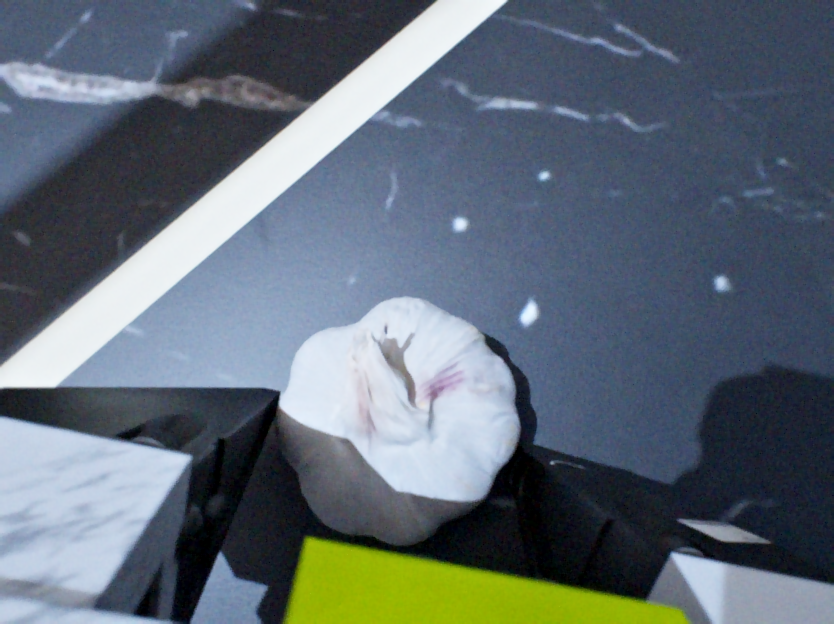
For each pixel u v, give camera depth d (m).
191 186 0.149
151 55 0.157
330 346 0.107
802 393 0.134
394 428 0.090
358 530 0.103
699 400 0.135
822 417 0.133
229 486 0.085
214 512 0.075
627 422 0.134
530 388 0.136
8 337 0.142
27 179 0.151
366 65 0.154
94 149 0.152
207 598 0.129
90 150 0.152
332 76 0.154
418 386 0.095
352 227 0.146
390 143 0.150
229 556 0.130
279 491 0.133
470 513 0.131
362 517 0.099
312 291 0.142
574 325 0.139
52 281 0.145
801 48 0.152
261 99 0.153
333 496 0.097
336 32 0.157
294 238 0.145
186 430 0.079
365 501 0.096
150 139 0.152
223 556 0.130
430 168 0.148
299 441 0.100
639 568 0.069
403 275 0.143
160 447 0.063
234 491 0.096
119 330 0.142
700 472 0.131
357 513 0.098
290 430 0.101
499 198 0.146
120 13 0.160
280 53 0.156
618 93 0.151
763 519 0.129
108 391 0.085
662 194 0.145
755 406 0.134
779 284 0.140
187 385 0.139
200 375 0.139
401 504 0.097
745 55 0.152
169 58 0.157
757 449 0.132
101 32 0.159
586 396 0.135
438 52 0.155
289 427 0.101
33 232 0.148
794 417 0.133
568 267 0.142
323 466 0.097
